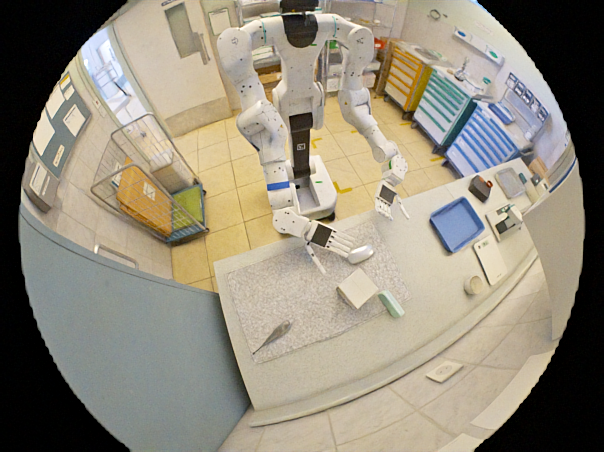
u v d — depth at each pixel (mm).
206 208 1912
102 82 3232
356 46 531
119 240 1049
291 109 814
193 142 2359
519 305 409
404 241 776
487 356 319
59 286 152
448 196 865
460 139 1656
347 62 627
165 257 1596
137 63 1315
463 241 759
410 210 836
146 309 363
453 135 1850
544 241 192
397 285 699
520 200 854
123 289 313
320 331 643
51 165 470
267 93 2193
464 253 739
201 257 1697
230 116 2521
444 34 1412
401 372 488
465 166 1726
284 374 584
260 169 2094
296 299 693
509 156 1160
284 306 683
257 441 345
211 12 1279
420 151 2191
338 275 725
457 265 719
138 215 1251
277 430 396
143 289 379
